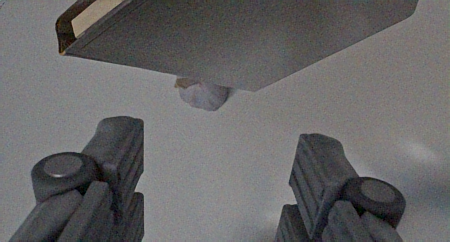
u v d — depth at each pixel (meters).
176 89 0.392
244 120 0.356
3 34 0.549
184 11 0.142
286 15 0.187
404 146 0.291
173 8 0.136
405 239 0.289
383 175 0.298
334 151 0.095
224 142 0.366
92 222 0.062
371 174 0.303
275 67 0.286
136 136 0.095
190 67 0.211
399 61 0.292
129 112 0.422
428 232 0.280
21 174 0.522
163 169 0.400
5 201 0.544
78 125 0.462
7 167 0.540
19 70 0.525
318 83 0.324
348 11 0.216
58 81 0.481
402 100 0.291
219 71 0.240
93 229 0.061
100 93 0.443
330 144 0.097
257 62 0.253
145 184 0.411
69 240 0.055
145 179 0.411
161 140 0.401
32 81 0.509
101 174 0.079
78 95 0.462
